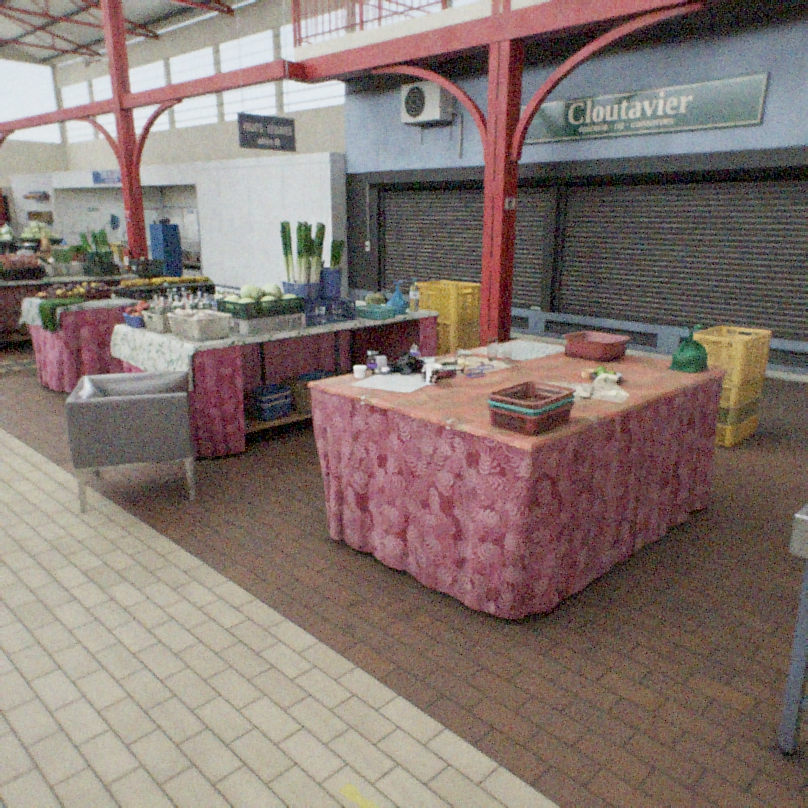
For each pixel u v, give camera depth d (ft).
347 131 40.292
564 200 31.481
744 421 18.939
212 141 75.898
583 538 11.136
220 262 50.341
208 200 49.916
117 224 73.006
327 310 19.626
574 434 10.390
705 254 27.688
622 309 30.555
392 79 37.155
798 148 24.031
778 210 25.623
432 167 36.310
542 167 31.014
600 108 29.241
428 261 38.078
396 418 11.433
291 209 43.387
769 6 24.504
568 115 30.305
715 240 27.322
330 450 12.846
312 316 20.854
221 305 18.013
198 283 26.302
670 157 27.039
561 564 10.879
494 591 10.561
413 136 36.841
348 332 25.116
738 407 18.373
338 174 40.679
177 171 52.162
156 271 45.478
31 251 38.954
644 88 27.934
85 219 71.992
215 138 75.385
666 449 12.790
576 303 32.098
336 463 12.721
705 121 26.463
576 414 10.991
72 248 33.554
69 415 13.847
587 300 31.669
